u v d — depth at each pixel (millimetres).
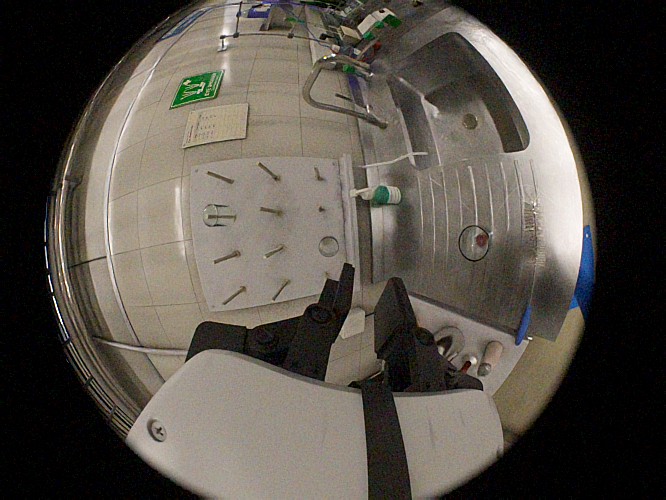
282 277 477
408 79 350
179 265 370
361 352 676
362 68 205
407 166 438
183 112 288
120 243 255
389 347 62
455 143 400
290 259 481
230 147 390
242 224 418
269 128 425
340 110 396
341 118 512
